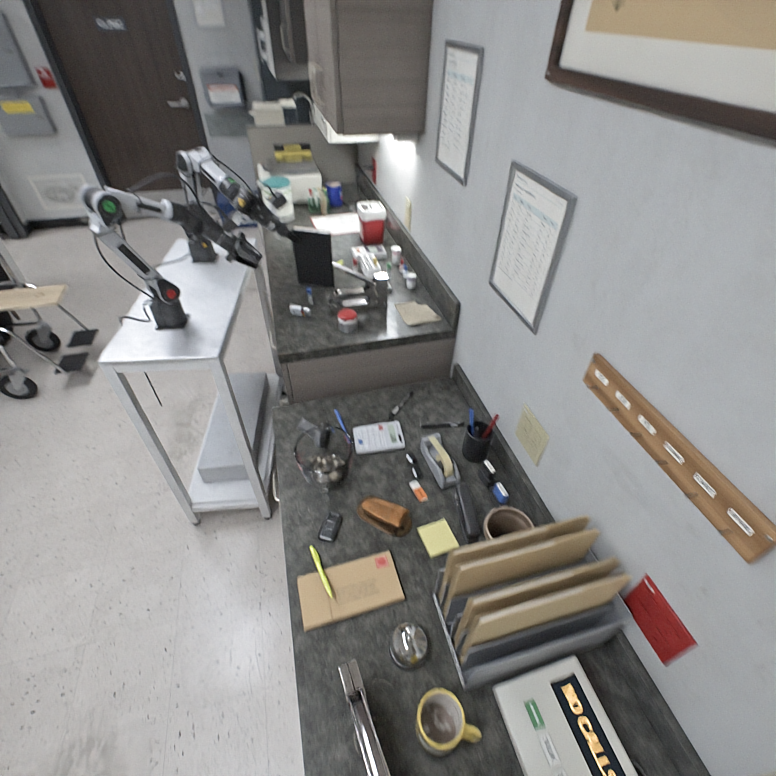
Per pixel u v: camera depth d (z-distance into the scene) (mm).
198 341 1315
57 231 4104
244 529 1854
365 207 1888
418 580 977
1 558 1736
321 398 1481
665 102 563
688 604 684
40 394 2445
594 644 872
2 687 1415
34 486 1991
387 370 1477
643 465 728
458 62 1117
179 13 3405
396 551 1028
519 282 1005
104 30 3417
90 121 3763
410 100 1357
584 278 794
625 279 700
